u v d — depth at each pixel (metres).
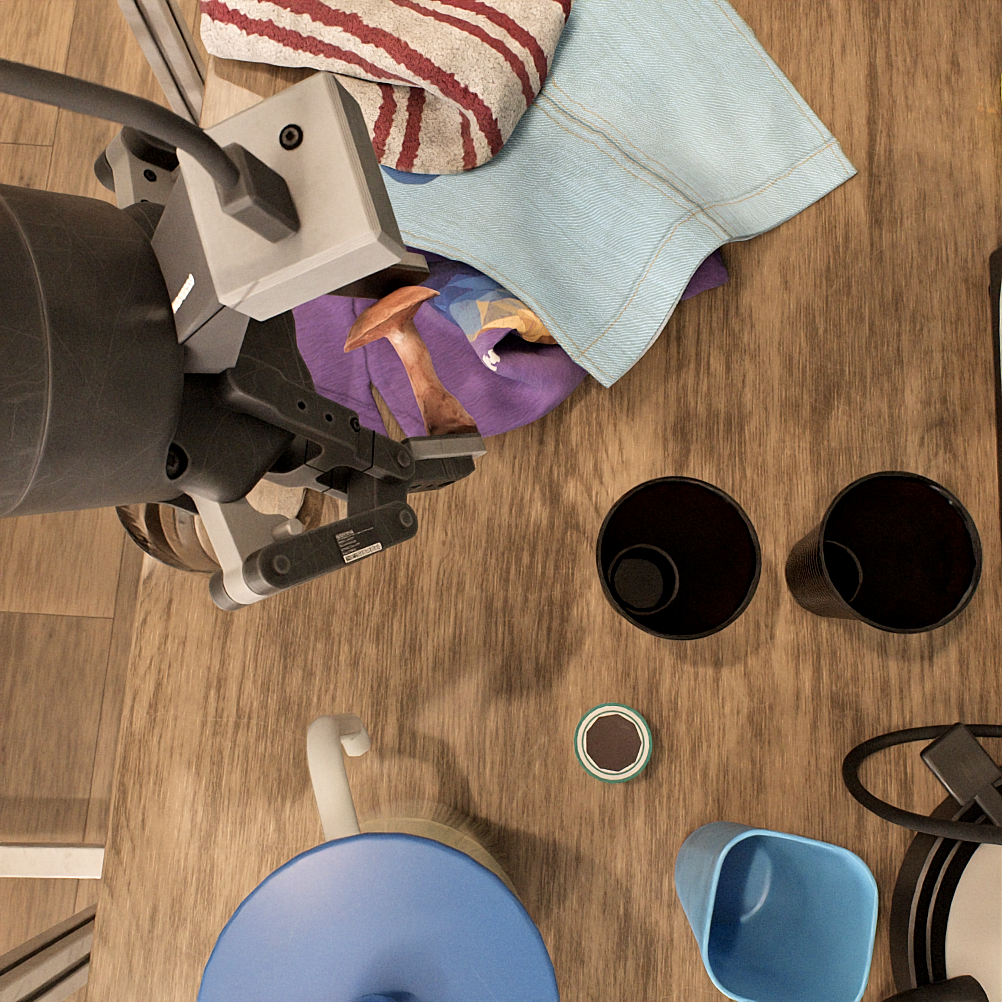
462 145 0.512
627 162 0.503
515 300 0.468
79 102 0.133
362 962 0.295
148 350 0.203
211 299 0.189
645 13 0.538
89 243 0.199
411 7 0.505
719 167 0.521
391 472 0.277
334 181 0.177
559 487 0.490
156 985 0.441
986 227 0.522
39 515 1.390
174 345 0.208
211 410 0.239
